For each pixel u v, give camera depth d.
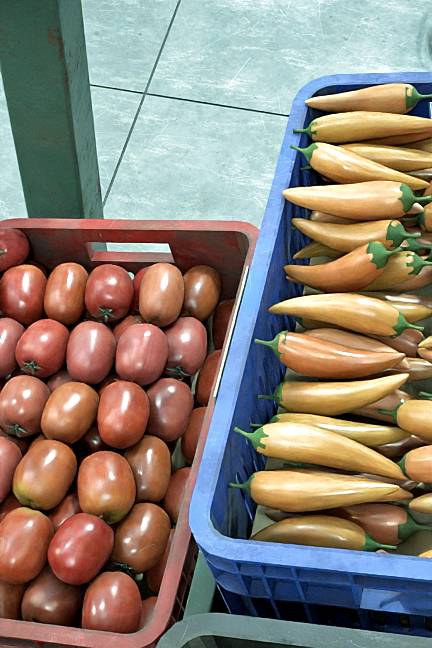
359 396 0.872
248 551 0.776
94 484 1.093
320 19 2.650
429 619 0.843
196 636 0.745
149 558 1.091
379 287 0.958
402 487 0.858
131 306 1.300
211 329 1.367
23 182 1.398
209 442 0.840
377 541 0.845
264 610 0.866
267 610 0.867
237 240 1.282
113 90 2.493
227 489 0.845
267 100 2.480
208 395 1.263
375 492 0.796
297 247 1.045
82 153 1.365
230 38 2.604
